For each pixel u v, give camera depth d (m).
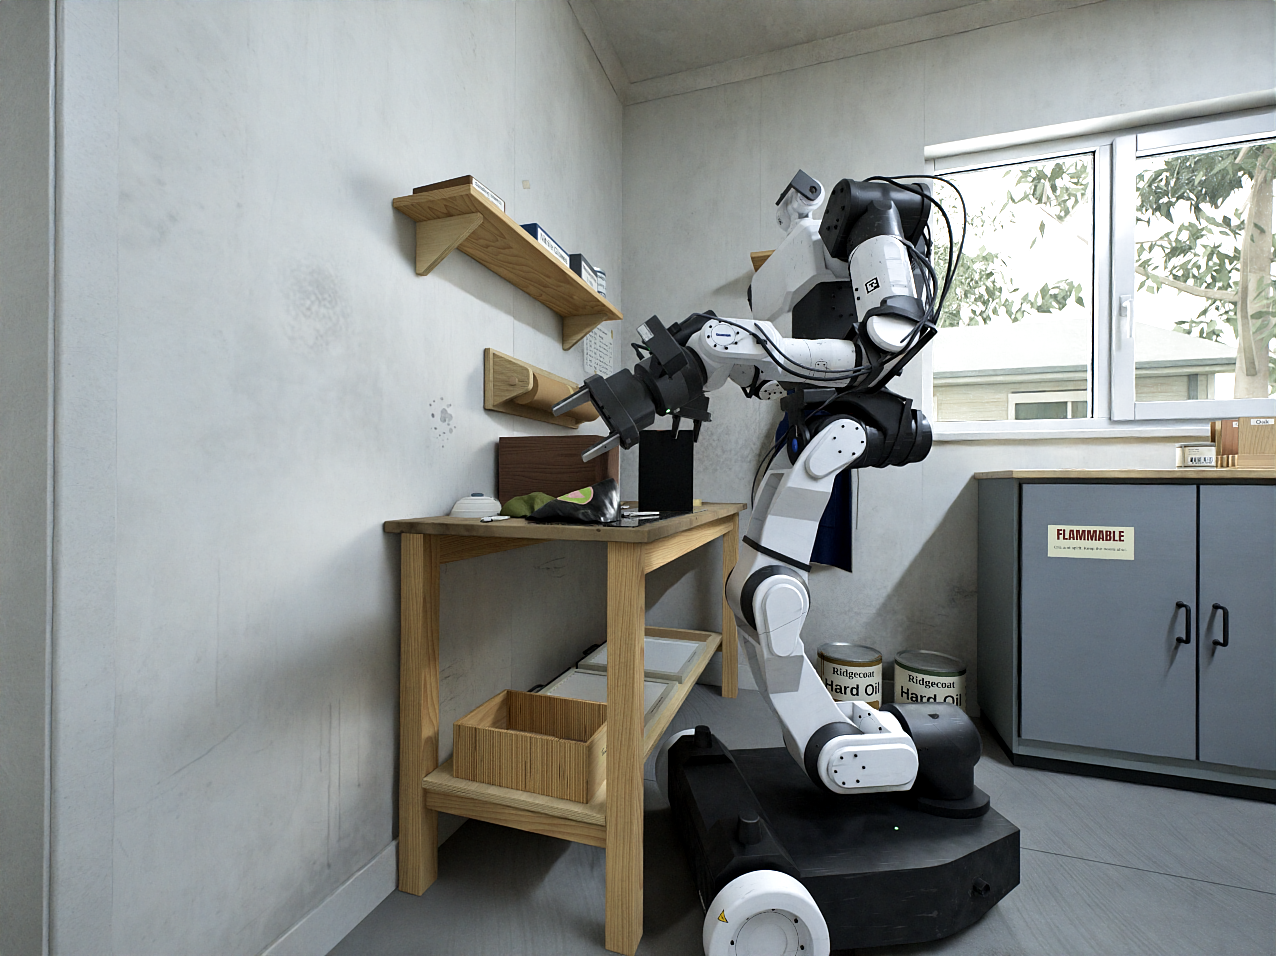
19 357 0.651
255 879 0.876
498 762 1.100
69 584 0.646
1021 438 1.960
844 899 0.958
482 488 1.454
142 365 0.726
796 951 0.900
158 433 0.744
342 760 1.033
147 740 0.734
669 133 2.388
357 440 1.062
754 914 0.892
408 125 1.189
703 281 2.340
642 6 2.003
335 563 1.015
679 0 1.977
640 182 2.428
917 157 2.088
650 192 2.414
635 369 0.841
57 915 0.639
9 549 0.656
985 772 1.627
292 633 0.934
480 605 1.449
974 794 1.170
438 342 1.284
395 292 1.154
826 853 1.010
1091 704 1.567
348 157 1.039
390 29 1.138
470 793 1.090
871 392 0.924
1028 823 1.384
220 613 0.822
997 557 1.789
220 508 0.821
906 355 0.879
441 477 1.297
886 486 2.117
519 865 1.220
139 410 0.723
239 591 0.848
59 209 0.639
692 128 2.357
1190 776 1.513
